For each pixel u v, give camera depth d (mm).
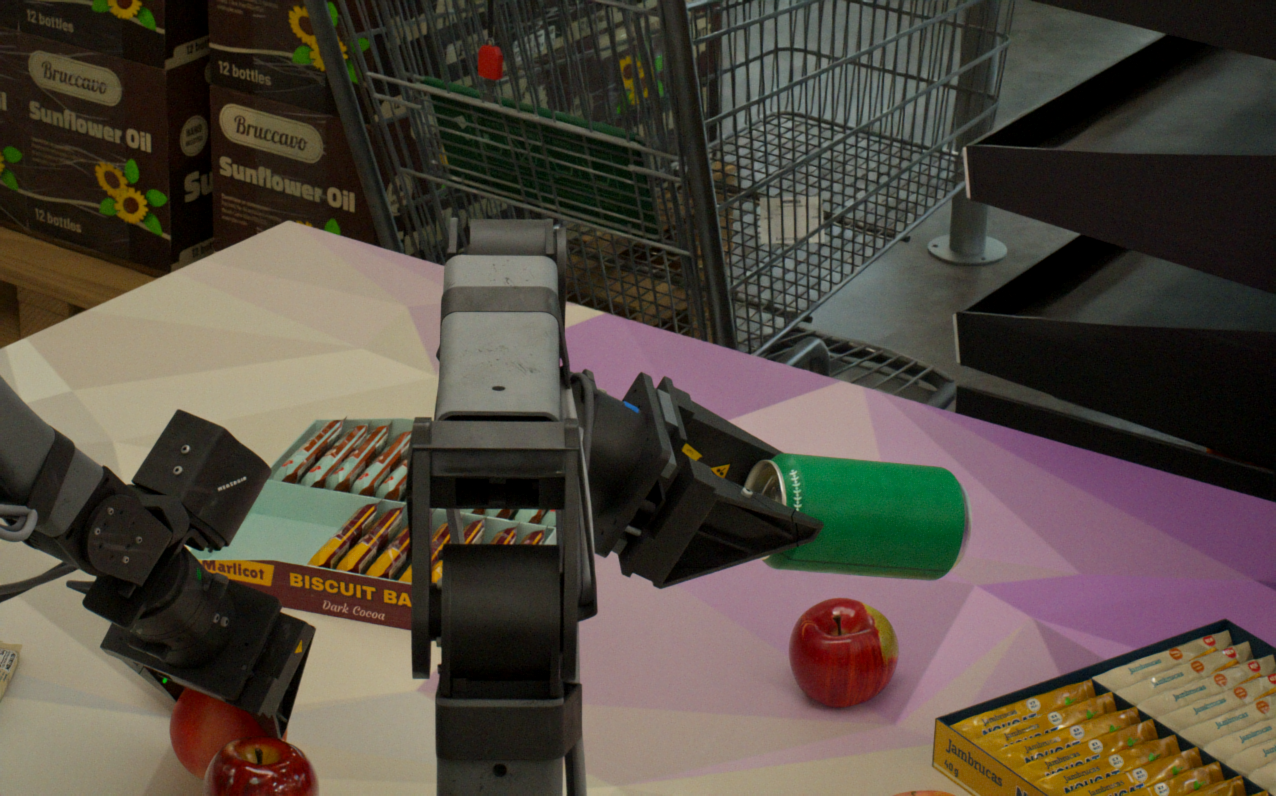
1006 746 2080
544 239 1665
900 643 2290
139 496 1927
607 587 2369
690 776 2109
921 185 4013
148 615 1917
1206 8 2602
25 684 2207
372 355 2776
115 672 2228
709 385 2727
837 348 4288
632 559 1700
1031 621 2323
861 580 2384
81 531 1846
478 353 1558
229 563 2332
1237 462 2676
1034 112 2865
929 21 3782
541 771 1459
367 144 3677
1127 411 2741
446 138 3630
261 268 2964
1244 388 2666
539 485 1465
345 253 3004
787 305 3715
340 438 2535
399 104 3612
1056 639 2296
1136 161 2677
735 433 1787
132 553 1875
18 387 2694
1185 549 2435
